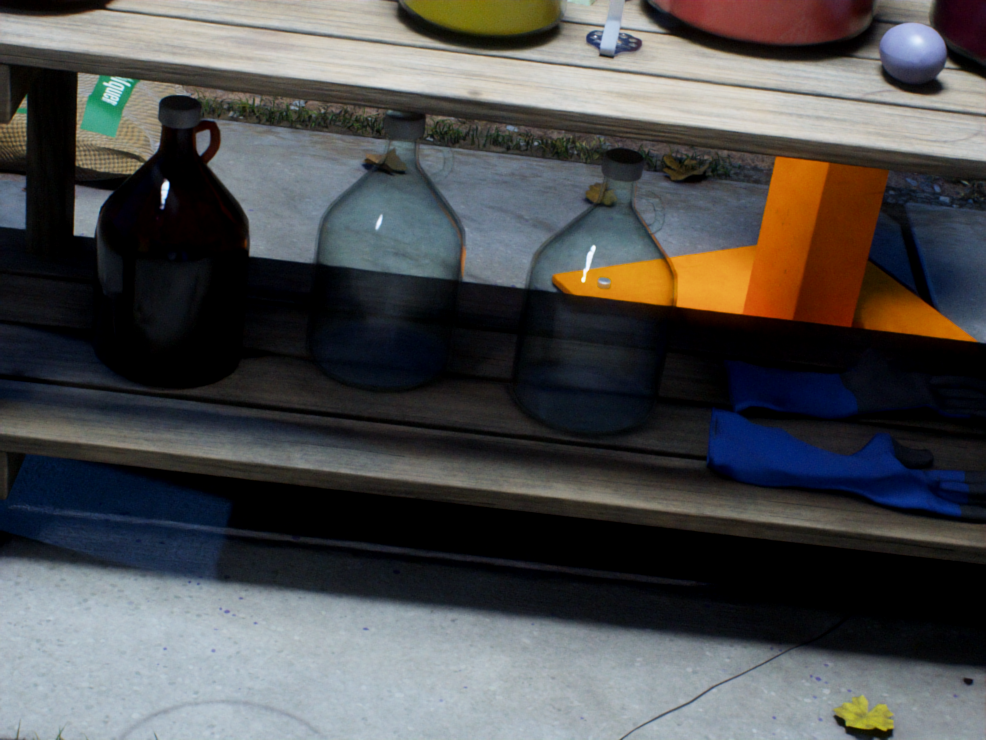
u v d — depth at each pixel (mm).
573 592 2290
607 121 1927
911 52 2028
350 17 2052
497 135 3274
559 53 2034
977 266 3096
